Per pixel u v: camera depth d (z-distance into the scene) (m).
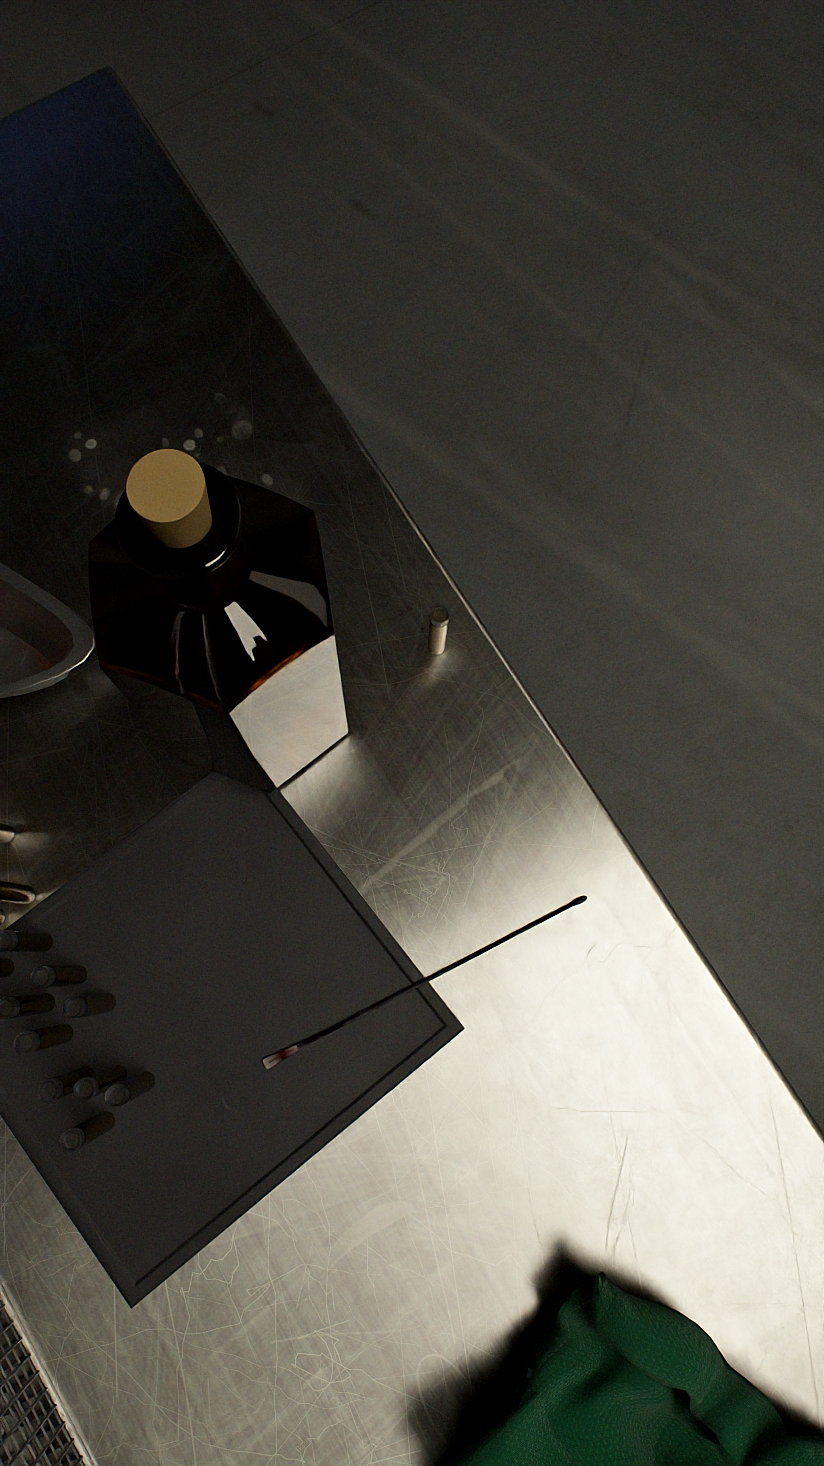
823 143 1.568
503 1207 0.406
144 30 1.612
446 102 1.583
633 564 1.420
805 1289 0.400
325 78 1.593
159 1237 0.402
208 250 0.499
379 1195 0.407
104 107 0.517
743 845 1.336
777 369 1.485
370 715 0.449
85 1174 0.407
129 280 0.496
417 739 0.447
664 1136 0.412
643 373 1.483
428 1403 0.391
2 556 0.465
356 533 0.468
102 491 0.472
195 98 1.584
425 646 0.456
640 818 1.343
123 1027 0.419
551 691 1.380
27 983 0.422
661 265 1.522
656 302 1.508
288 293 1.511
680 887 1.324
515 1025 0.421
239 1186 0.406
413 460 1.453
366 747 0.446
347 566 0.464
